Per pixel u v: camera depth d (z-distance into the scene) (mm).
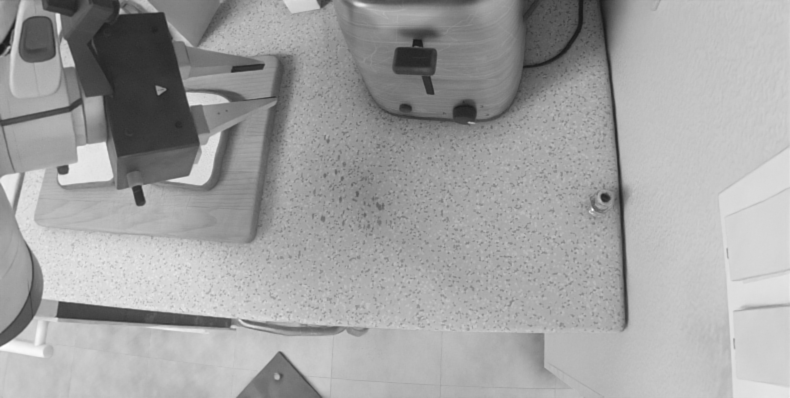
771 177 203
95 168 565
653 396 378
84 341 1517
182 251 551
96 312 777
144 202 368
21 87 306
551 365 1132
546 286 483
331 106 572
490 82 453
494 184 519
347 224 531
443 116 525
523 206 508
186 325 1039
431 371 1342
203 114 410
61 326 1544
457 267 502
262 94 570
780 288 193
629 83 468
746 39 231
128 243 565
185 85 592
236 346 1439
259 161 547
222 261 540
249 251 539
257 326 624
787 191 184
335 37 597
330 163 553
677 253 339
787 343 180
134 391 1445
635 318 444
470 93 469
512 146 527
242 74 582
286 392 1369
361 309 504
